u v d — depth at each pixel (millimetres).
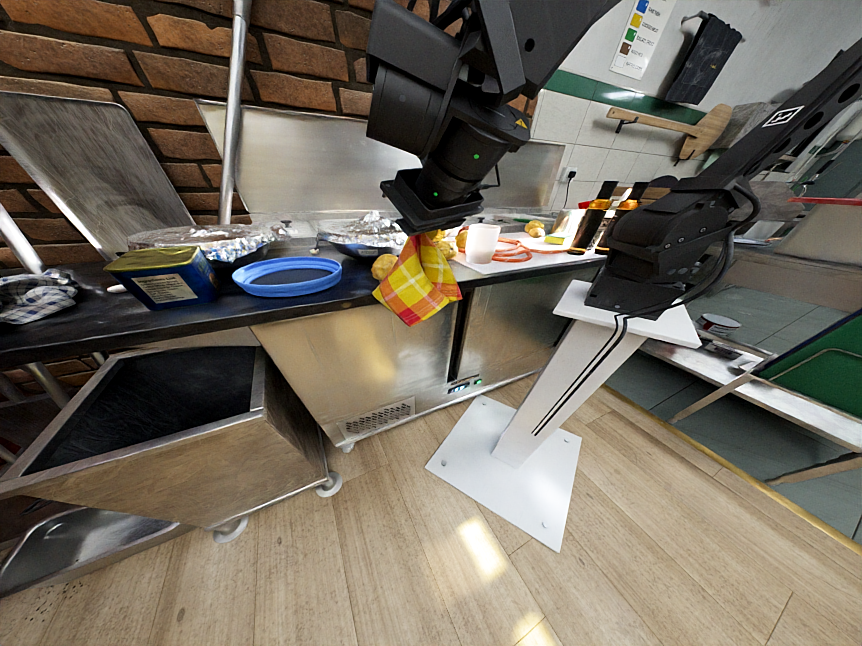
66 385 1010
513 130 182
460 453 909
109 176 690
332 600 592
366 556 663
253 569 635
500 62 142
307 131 805
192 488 496
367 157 919
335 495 787
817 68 1712
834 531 741
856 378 645
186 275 350
